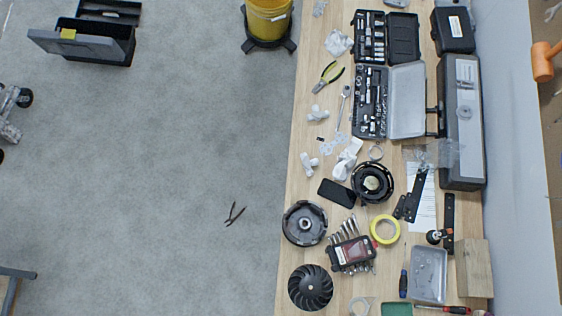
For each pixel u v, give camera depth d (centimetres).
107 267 238.7
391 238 156.5
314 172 166.2
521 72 150.5
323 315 150.1
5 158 255.4
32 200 248.4
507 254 147.6
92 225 245.5
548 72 121.8
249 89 276.9
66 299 232.6
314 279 153.3
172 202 251.7
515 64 155.0
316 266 155.0
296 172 165.9
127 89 273.0
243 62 282.9
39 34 237.0
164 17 290.9
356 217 161.5
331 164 167.6
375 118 172.6
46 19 286.3
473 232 161.7
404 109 171.9
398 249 158.4
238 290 238.0
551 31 131.5
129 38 281.5
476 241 151.6
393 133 171.1
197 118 269.0
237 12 294.8
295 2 299.5
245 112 271.7
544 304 125.5
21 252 239.1
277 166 261.5
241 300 236.5
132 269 239.0
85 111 267.1
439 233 149.0
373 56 180.8
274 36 271.1
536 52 125.0
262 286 239.3
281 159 263.0
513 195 147.6
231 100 273.9
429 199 164.9
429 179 167.4
